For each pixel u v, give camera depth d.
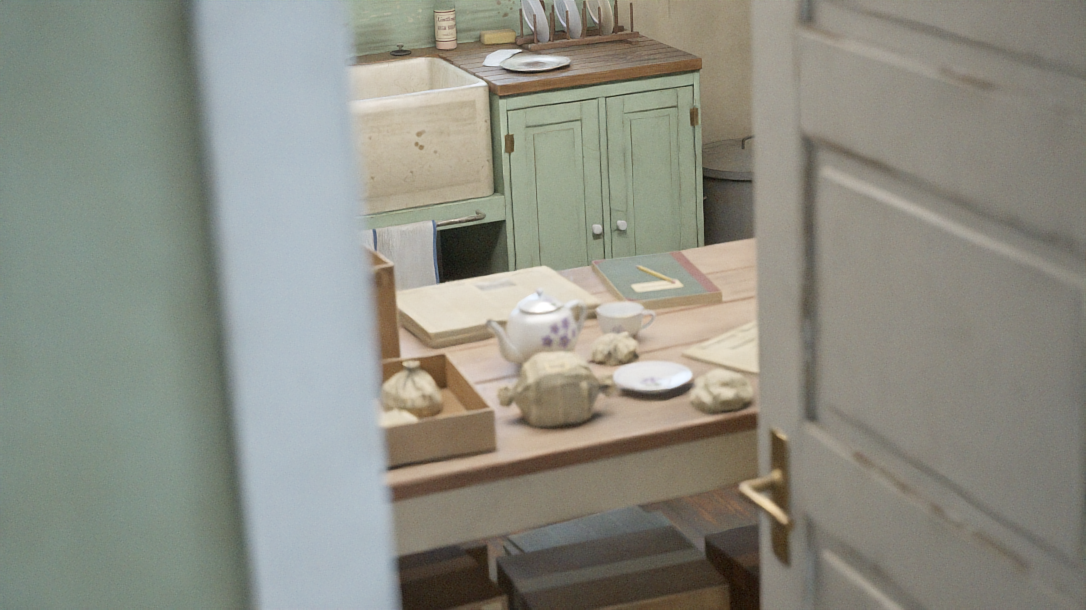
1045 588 2.083
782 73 2.434
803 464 2.552
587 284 4.099
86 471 1.302
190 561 1.347
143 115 1.252
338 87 1.272
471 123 5.452
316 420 1.330
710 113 6.383
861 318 2.362
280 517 1.340
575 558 3.793
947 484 2.254
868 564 2.436
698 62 5.622
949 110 2.101
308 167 1.280
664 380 3.533
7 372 1.265
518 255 5.602
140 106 1.249
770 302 2.565
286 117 1.265
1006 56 2.012
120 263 1.272
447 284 4.032
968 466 2.192
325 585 1.366
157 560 1.338
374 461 1.354
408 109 5.374
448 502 3.286
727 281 4.072
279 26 1.247
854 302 2.372
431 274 5.446
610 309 3.791
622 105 5.592
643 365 3.583
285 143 1.270
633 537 3.868
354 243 1.305
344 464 1.347
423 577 3.610
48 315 1.264
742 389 3.415
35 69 1.219
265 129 1.262
